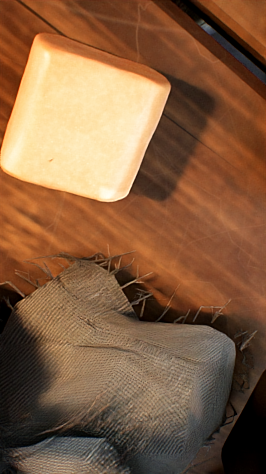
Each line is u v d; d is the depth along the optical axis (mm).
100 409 101
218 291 126
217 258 123
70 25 102
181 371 111
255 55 114
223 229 120
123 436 106
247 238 121
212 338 116
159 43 104
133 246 120
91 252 120
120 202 116
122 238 119
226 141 112
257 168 115
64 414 103
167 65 106
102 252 120
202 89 108
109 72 91
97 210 116
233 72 107
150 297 126
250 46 107
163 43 104
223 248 122
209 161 114
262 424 123
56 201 115
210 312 128
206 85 108
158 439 108
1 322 126
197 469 148
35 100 91
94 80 91
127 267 122
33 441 101
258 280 126
